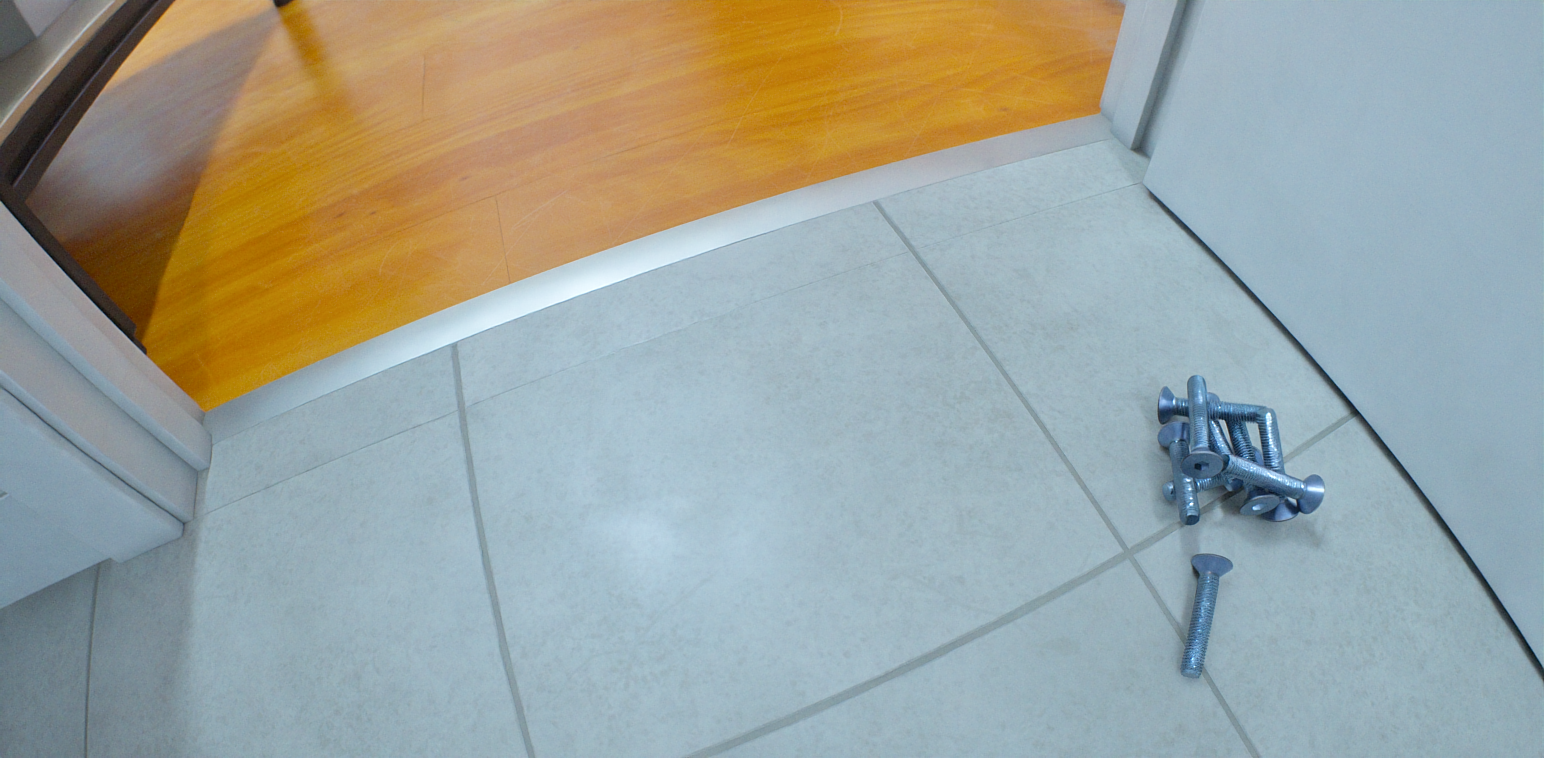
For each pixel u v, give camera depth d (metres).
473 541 0.374
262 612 0.346
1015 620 0.342
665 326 0.460
